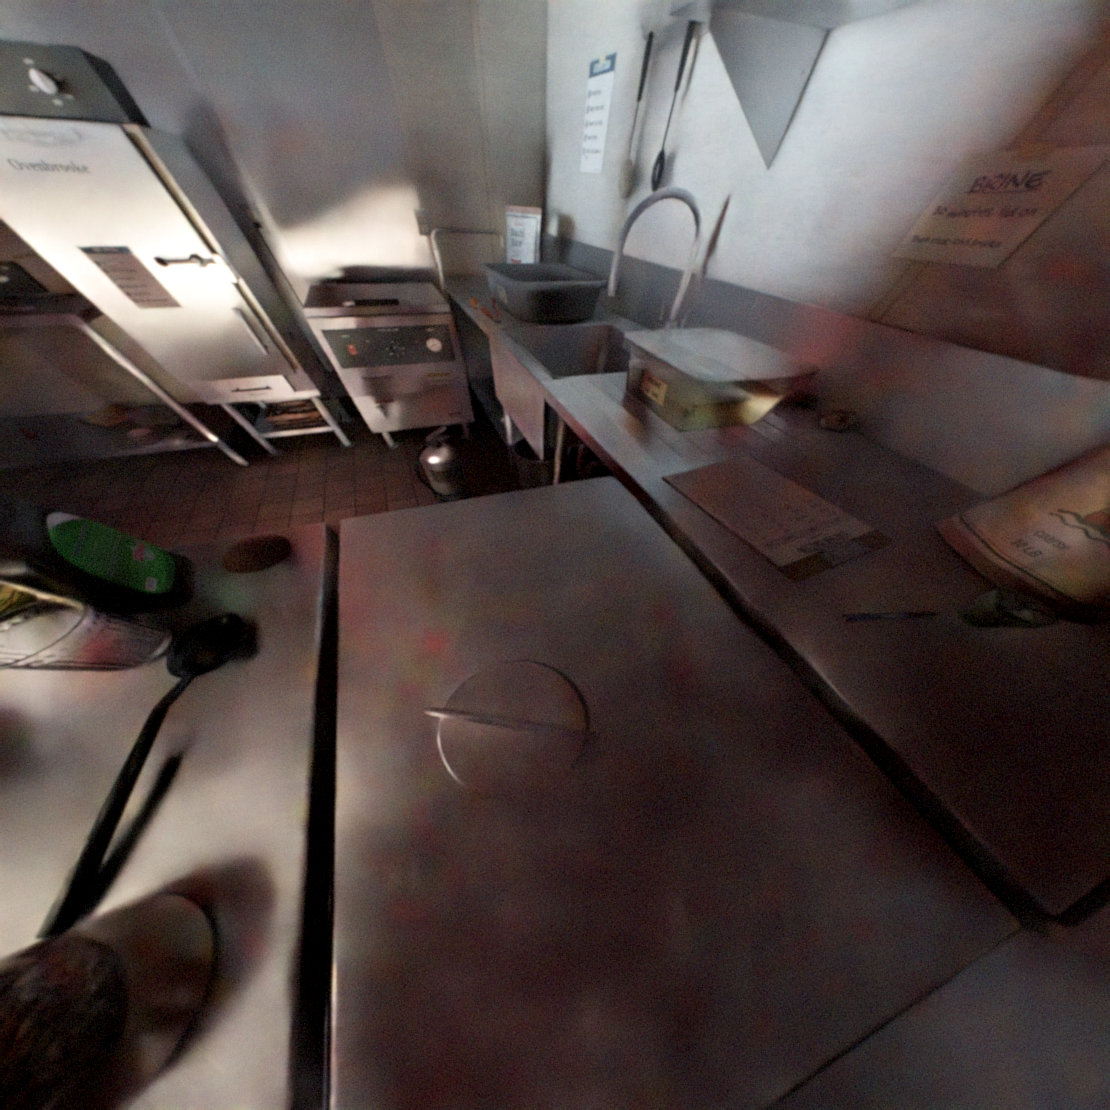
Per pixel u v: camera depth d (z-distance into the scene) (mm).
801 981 221
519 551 475
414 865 253
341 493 1782
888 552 498
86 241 1078
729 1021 209
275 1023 203
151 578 366
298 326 1793
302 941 228
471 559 462
